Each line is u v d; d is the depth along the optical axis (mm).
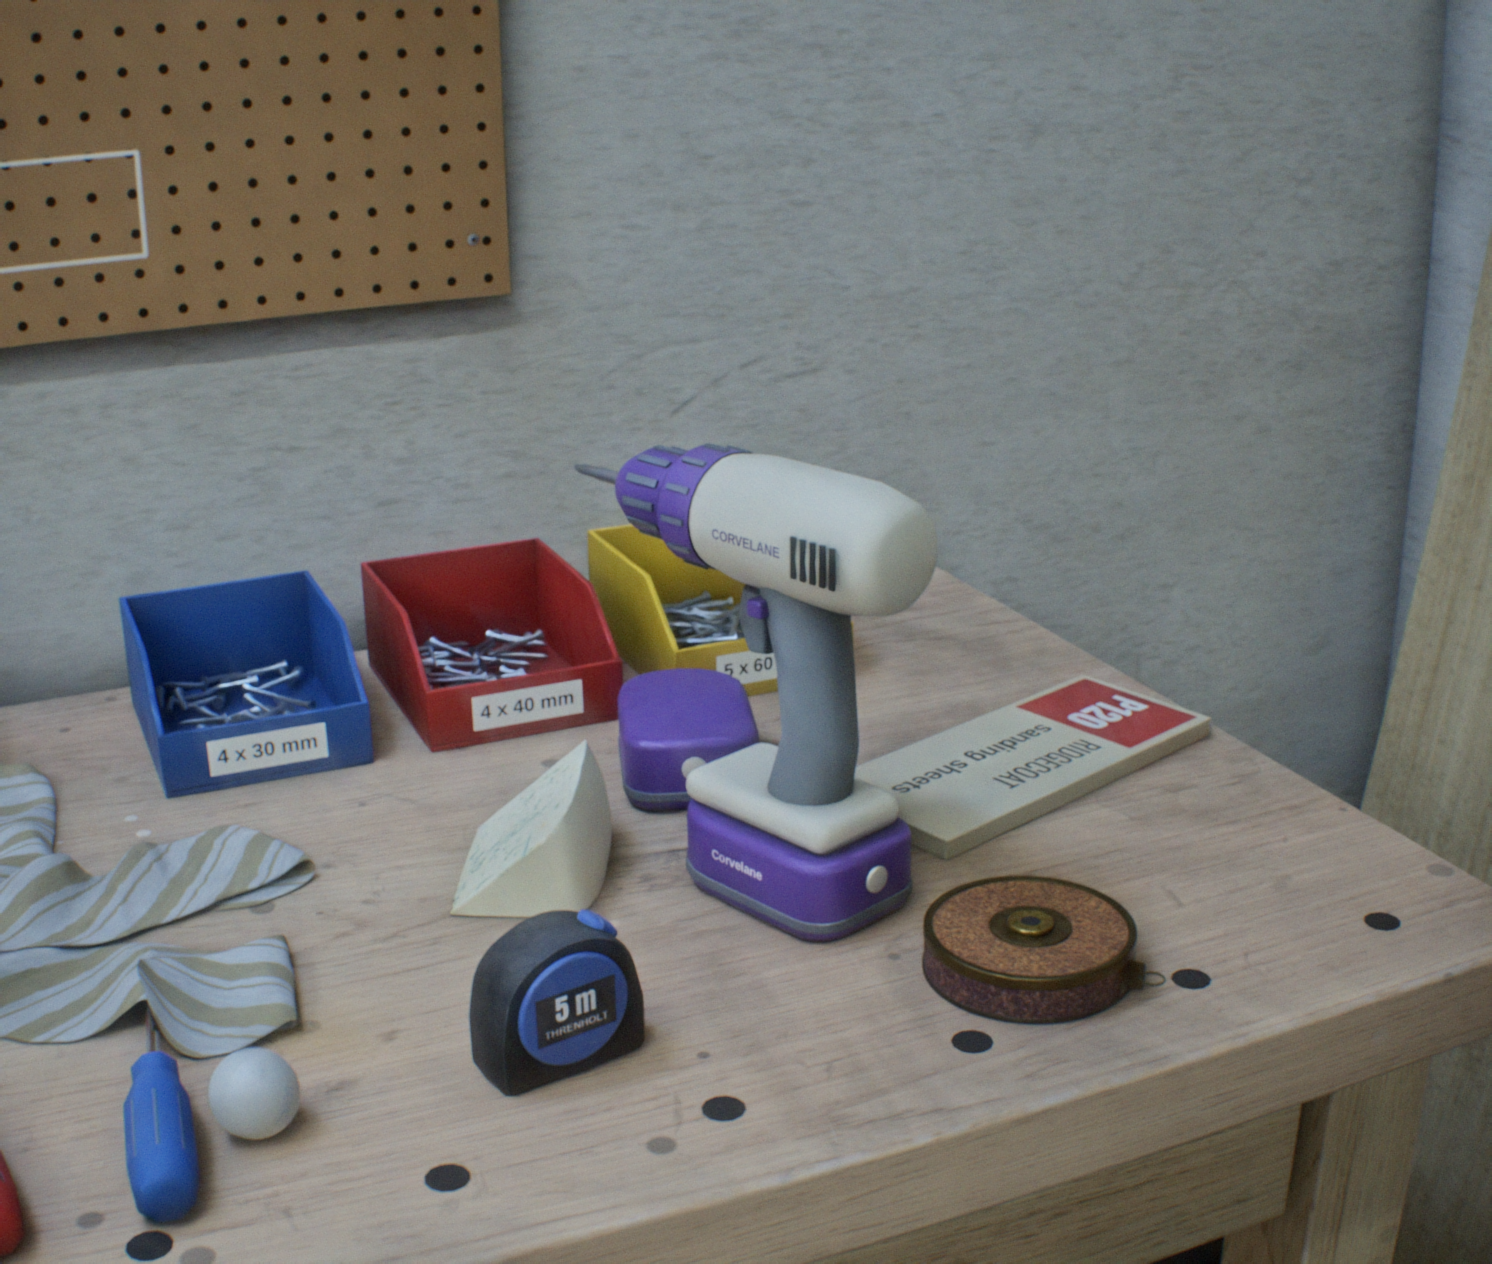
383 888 959
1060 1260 889
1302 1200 952
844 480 850
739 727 1042
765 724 1156
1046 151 1401
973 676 1225
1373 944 883
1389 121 1526
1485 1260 1477
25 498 1180
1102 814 1028
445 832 1020
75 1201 708
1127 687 1202
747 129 1300
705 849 936
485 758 1113
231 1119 733
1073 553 1530
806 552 838
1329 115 1498
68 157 1103
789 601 873
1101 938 853
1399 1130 951
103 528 1207
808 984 865
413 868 980
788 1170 730
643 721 1052
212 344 1198
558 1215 704
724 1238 722
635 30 1245
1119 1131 794
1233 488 1578
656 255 1303
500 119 1205
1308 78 1478
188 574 1240
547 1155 741
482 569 1267
